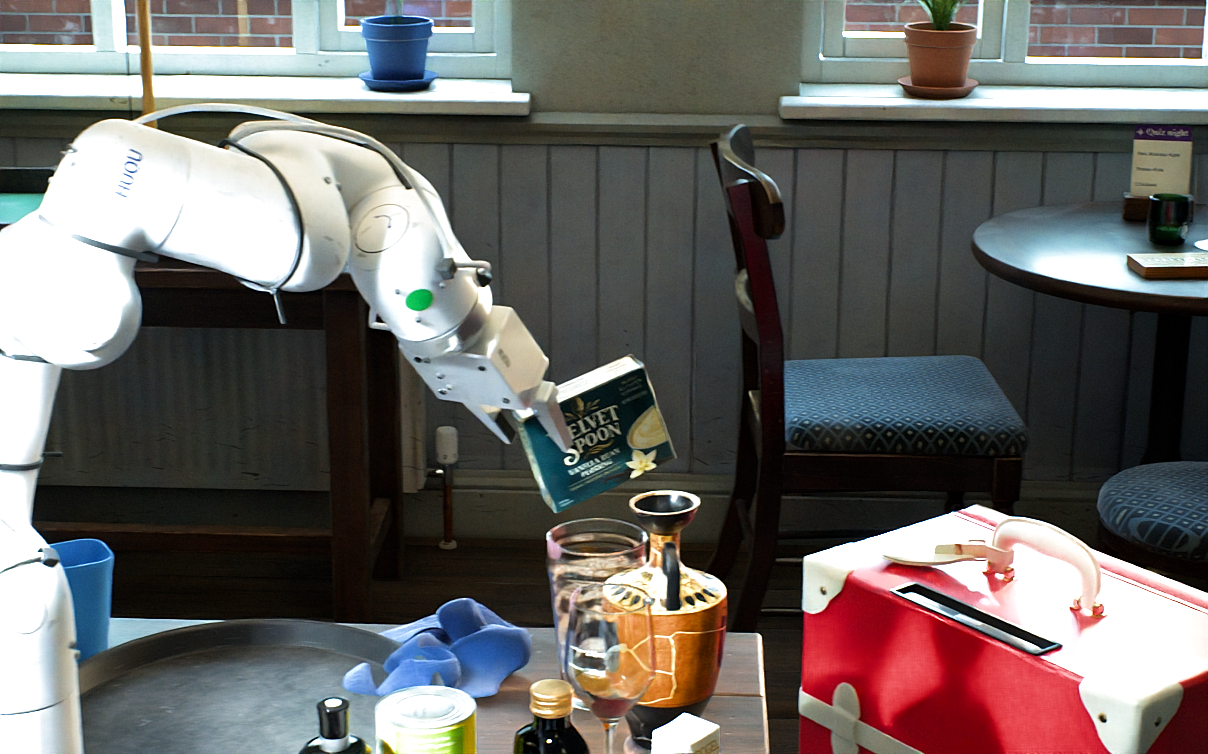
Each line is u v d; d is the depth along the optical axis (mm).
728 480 4240
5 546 1405
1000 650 1993
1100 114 3916
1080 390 4158
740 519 3772
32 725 1419
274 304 3523
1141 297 3256
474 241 4126
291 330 4104
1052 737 1959
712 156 3698
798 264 4109
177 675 1896
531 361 1597
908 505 4227
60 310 1357
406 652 1891
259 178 1416
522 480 4255
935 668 2068
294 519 4296
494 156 4074
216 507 4296
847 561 2178
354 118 4040
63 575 1429
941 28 3993
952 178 4045
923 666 2081
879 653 2129
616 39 3995
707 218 4091
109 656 1895
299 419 4152
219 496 4289
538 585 4056
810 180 4059
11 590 1388
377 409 3973
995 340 4137
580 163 4070
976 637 2016
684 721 1596
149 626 2011
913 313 4128
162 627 2009
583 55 4007
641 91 4023
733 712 1842
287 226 1419
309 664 1918
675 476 4243
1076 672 1931
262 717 1817
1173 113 3909
